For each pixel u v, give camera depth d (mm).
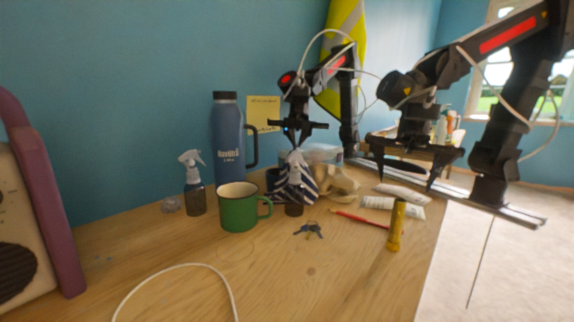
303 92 522
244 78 757
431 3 2576
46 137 428
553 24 411
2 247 252
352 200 594
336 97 996
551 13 407
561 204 2269
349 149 940
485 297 1196
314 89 629
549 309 1128
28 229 265
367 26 1407
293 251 393
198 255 383
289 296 303
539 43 436
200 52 626
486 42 406
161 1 532
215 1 632
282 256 381
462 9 2849
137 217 505
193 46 608
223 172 571
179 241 420
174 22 562
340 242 419
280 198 552
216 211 533
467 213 2083
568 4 389
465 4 2821
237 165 577
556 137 2534
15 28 377
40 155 250
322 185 583
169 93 583
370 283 325
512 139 475
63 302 293
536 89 451
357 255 384
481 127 2951
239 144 569
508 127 468
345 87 833
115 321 269
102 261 368
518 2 2791
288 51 898
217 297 301
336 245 410
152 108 559
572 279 1318
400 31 1915
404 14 1913
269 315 277
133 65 513
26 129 253
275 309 284
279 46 855
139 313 279
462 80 2987
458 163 3196
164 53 557
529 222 459
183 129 629
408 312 281
